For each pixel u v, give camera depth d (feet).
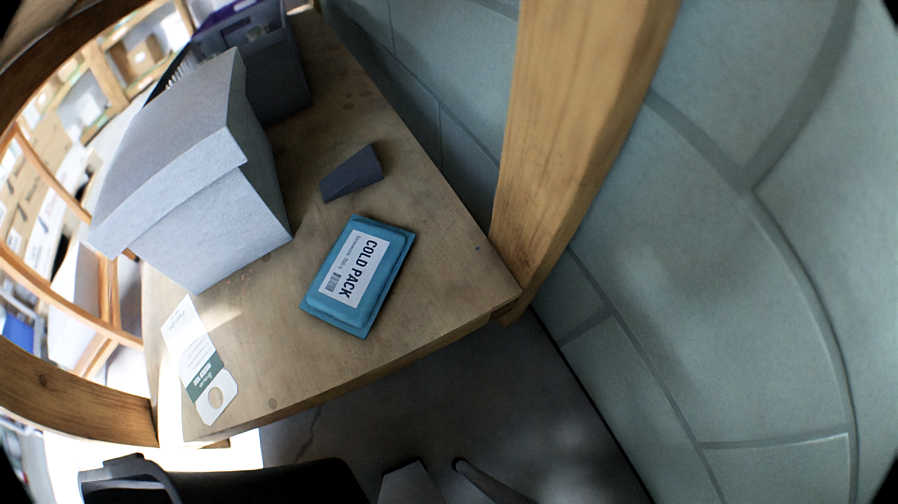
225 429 0.878
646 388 0.993
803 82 0.199
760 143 0.349
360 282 1.143
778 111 0.280
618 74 0.399
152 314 1.111
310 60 2.346
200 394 0.936
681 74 0.452
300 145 1.686
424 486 0.772
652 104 0.567
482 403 1.554
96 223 0.553
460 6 1.023
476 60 1.152
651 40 0.343
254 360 1.046
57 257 2.035
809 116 0.216
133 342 1.376
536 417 1.498
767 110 0.303
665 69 0.482
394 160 1.579
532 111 0.662
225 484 0.464
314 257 1.292
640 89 0.445
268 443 1.374
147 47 4.083
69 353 0.861
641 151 0.666
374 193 1.467
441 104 1.720
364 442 1.432
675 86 0.482
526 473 1.331
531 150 0.744
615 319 1.070
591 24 0.385
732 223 0.483
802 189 0.282
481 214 1.938
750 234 0.442
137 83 4.422
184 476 0.360
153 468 0.287
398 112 2.667
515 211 0.981
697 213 0.573
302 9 3.579
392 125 1.735
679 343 0.762
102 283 1.353
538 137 0.691
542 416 1.499
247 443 1.353
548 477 1.307
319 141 1.693
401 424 1.495
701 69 0.400
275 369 1.034
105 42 2.676
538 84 0.593
